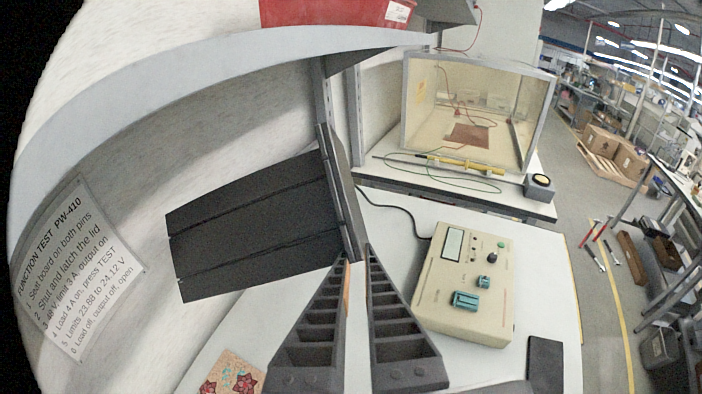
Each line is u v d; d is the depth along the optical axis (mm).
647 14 1634
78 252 152
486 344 411
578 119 4252
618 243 1869
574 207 2257
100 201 182
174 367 331
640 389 908
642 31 6436
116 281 217
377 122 1040
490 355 406
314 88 536
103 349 186
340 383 91
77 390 110
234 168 415
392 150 997
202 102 301
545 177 758
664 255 1335
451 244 536
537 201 763
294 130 552
